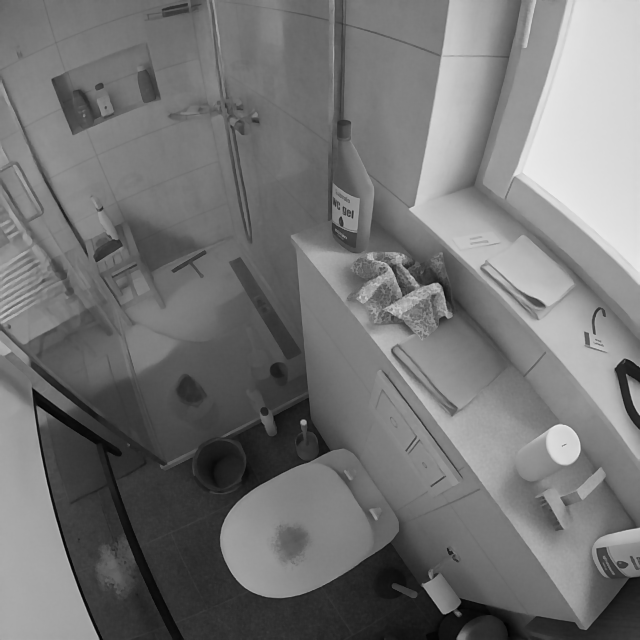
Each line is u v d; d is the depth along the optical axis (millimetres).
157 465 1552
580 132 439
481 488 497
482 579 652
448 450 567
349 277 709
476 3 364
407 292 655
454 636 969
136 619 1144
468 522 606
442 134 549
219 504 1464
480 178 680
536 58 410
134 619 1142
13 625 379
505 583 556
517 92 477
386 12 449
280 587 907
